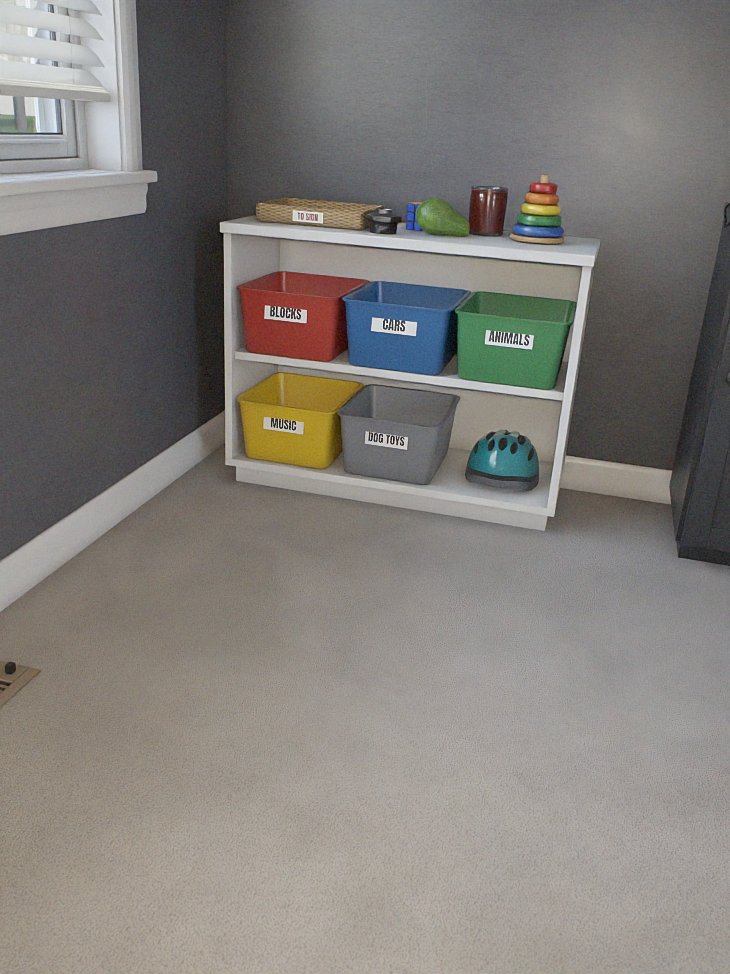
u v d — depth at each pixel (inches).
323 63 80.40
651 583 70.48
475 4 75.31
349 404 81.89
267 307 77.23
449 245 70.29
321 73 80.76
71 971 36.18
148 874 40.97
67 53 61.43
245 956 37.26
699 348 78.11
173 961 36.86
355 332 76.00
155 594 64.63
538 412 85.92
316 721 52.04
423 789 47.21
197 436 88.24
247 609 63.38
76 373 66.64
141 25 67.87
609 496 86.99
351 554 72.31
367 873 41.73
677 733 52.86
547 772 49.00
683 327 80.17
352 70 79.94
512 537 77.02
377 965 37.21
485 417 87.57
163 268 77.13
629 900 41.10
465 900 40.59
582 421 85.85
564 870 42.56
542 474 84.15
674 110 74.12
